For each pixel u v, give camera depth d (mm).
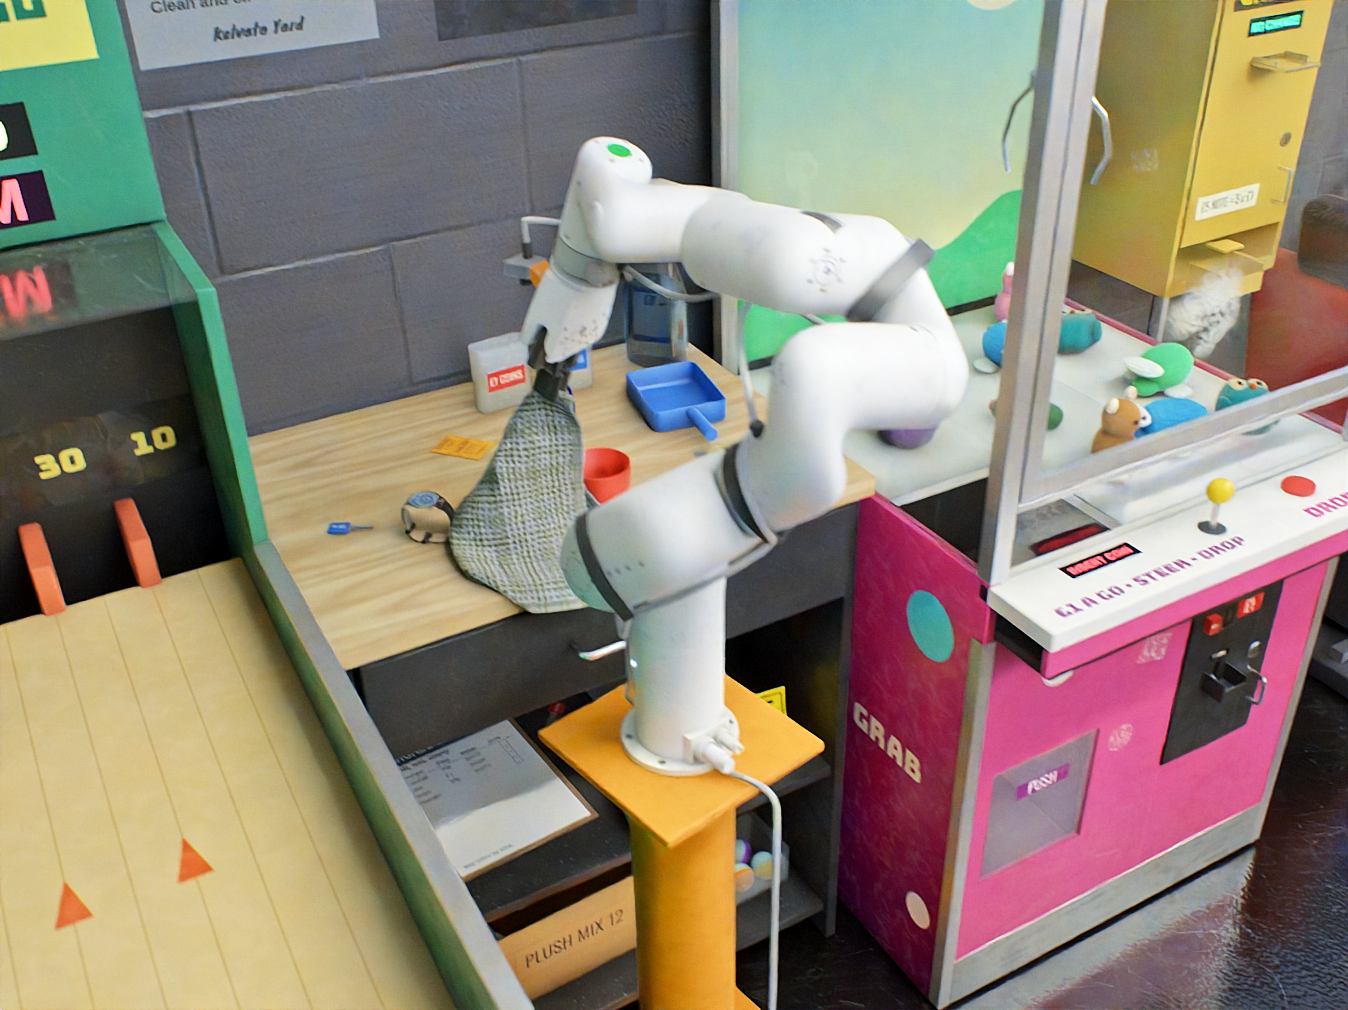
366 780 1196
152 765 1312
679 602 1294
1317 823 2423
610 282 1417
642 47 1922
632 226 1265
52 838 1237
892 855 2084
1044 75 1348
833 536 1762
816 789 2102
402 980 1122
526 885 1848
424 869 1045
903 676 1908
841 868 2255
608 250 1274
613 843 1912
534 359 1449
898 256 1101
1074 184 1419
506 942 1951
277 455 1837
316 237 1813
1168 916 2250
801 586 1776
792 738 1425
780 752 1407
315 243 1816
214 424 1458
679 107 1996
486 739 2101
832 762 2028
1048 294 1477
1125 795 2076
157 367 1527
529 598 1540
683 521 1113
